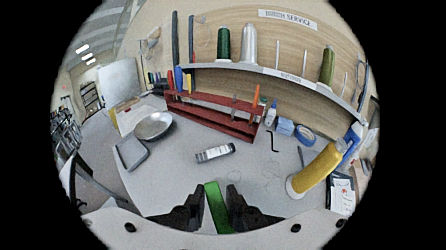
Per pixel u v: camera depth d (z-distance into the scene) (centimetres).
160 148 23.4
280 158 20.4
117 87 68.4
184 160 21.0
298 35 13.3
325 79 12.1
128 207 46.5
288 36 15.7
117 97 72.5
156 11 29.8
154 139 25.0
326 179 10.1
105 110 278.9
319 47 10.5
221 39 23.2
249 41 19.6
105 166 76.6
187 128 31.0
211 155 20.1
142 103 62.7
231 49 29.2
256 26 19.3
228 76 36.2
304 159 17.7
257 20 17.5
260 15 15.6
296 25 11.1
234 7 17.0
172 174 17.6
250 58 22.6
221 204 5.9
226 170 19.1
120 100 77.5
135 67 79.9
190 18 25.8
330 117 18.1
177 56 44.8
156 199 12.2
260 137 27.4
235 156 22.1
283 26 14.3
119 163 16.5
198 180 17.0
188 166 19.7
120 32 145.6
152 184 14.7
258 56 25.9
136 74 85.5
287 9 8.4
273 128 30.9
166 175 17.2
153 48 45.0
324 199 6.4
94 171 56.1
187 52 43.0
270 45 21.4
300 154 19.7
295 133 27.2
